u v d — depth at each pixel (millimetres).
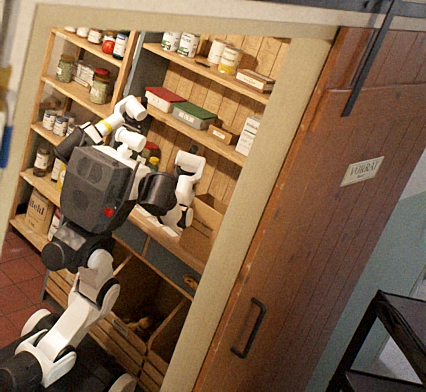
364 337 2383
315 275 2155
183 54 2924
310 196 1804
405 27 1786
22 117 971
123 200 2270
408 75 1866
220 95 2992
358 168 1947
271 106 1677
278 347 2247
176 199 2335
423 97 1984
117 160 2273
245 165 1754
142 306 3404
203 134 2859
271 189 1698
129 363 2936
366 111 1737
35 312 3331
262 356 2175
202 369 1913
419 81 1948
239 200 1779
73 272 3508
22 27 897
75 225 2410
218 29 1204
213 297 1881
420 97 1966
